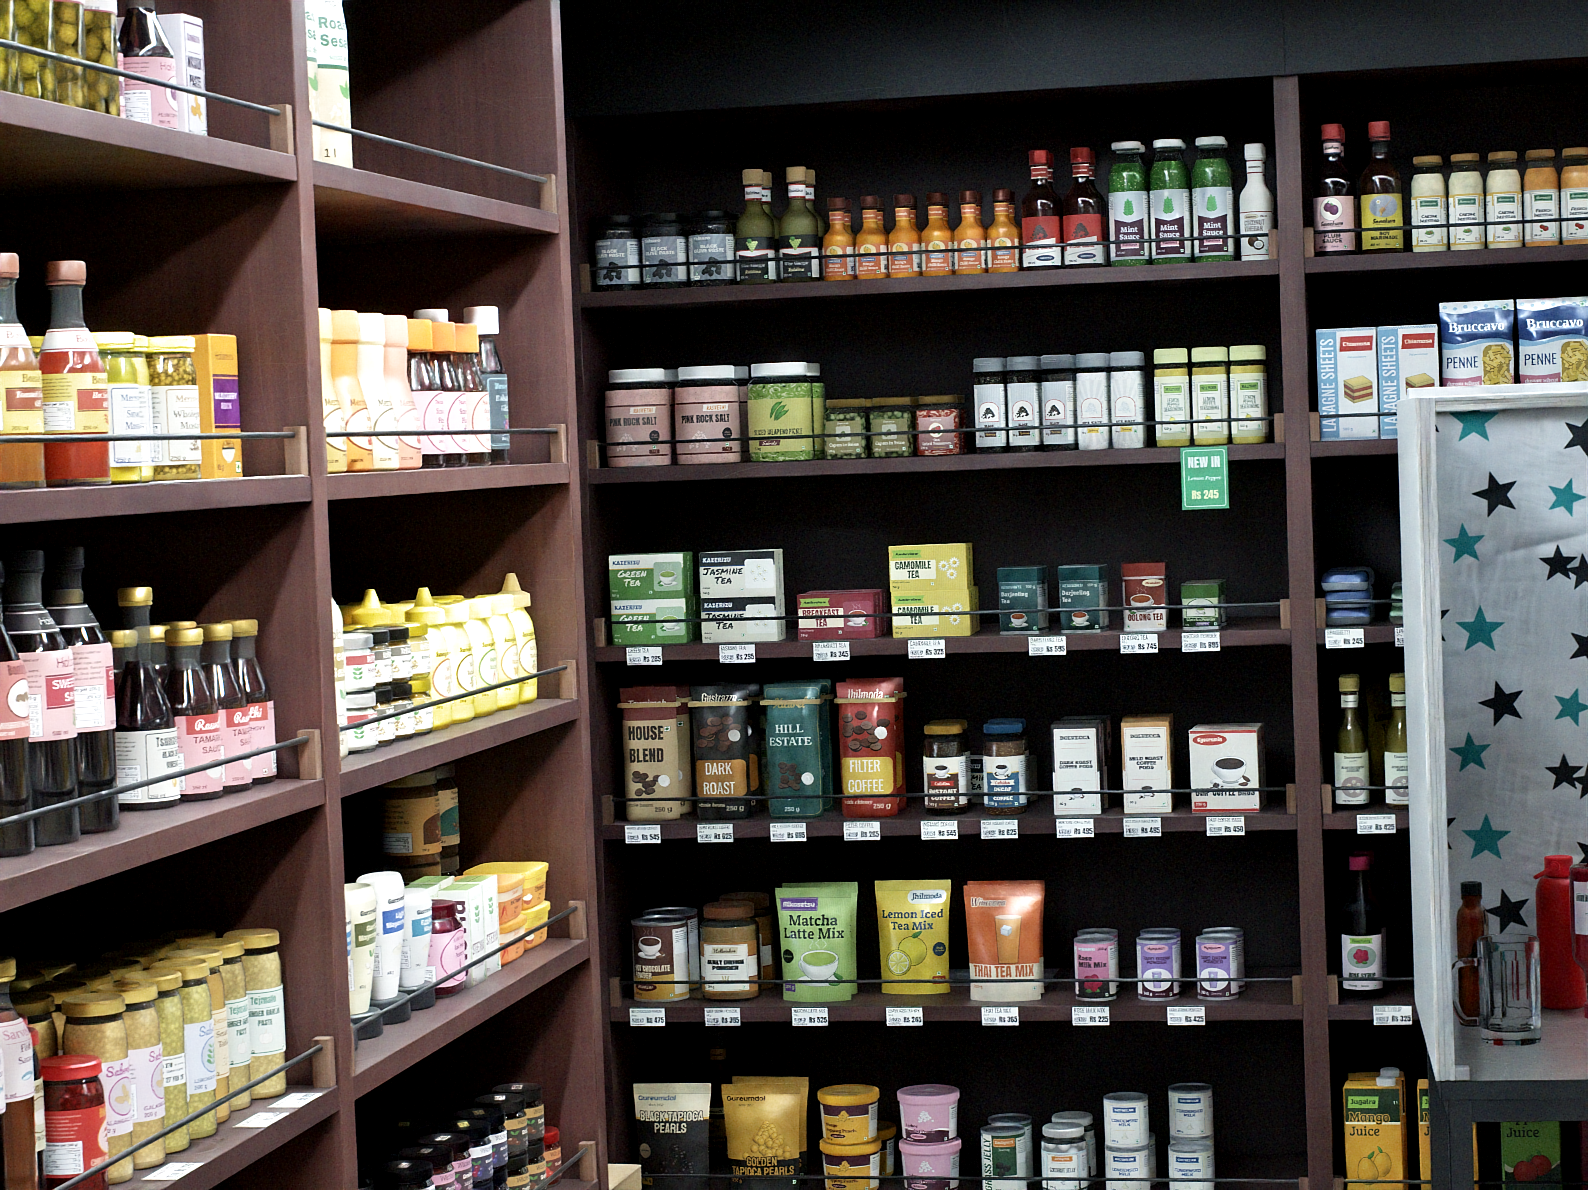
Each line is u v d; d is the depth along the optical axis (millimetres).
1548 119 5545
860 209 5790
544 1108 4141
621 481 5509
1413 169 5594
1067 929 5781
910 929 5571
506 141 4087
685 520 5883
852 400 5469
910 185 5770
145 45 2952
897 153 5772
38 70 2703
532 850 4127
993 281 5365
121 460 2854
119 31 2971
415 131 4110
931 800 5479
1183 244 5345
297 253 3176
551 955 3984
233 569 3205
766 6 5397
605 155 5694
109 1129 2794
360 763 3336
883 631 5559
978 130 5741
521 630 4039
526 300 4092
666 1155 5596
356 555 4154
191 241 3197
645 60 5442
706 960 5571
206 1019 2982
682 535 5885
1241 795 5369
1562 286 5555
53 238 3226
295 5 3175
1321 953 5311
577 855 4116
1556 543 5113
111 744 2798
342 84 3418
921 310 5778
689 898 5917
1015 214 5735
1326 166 5302
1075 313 5723
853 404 5470
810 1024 5489
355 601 4158
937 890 5584
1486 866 5153
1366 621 5328
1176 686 5721
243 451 3197
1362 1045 5687
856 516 5820
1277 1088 5721
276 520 3194
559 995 4130
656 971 5585
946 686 5803
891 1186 5599
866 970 5839
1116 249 5365
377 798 4165
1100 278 5330
